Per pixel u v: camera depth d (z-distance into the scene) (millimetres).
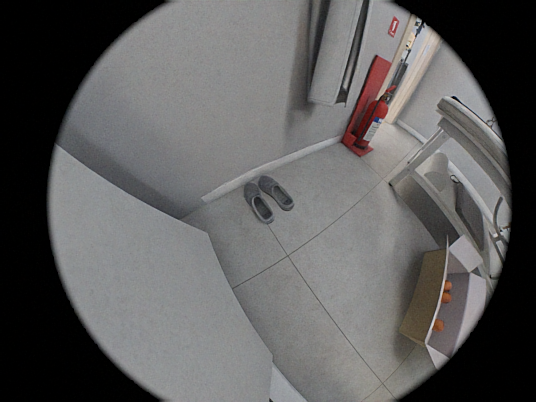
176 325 117
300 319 391
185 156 377
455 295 263
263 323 383
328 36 175
